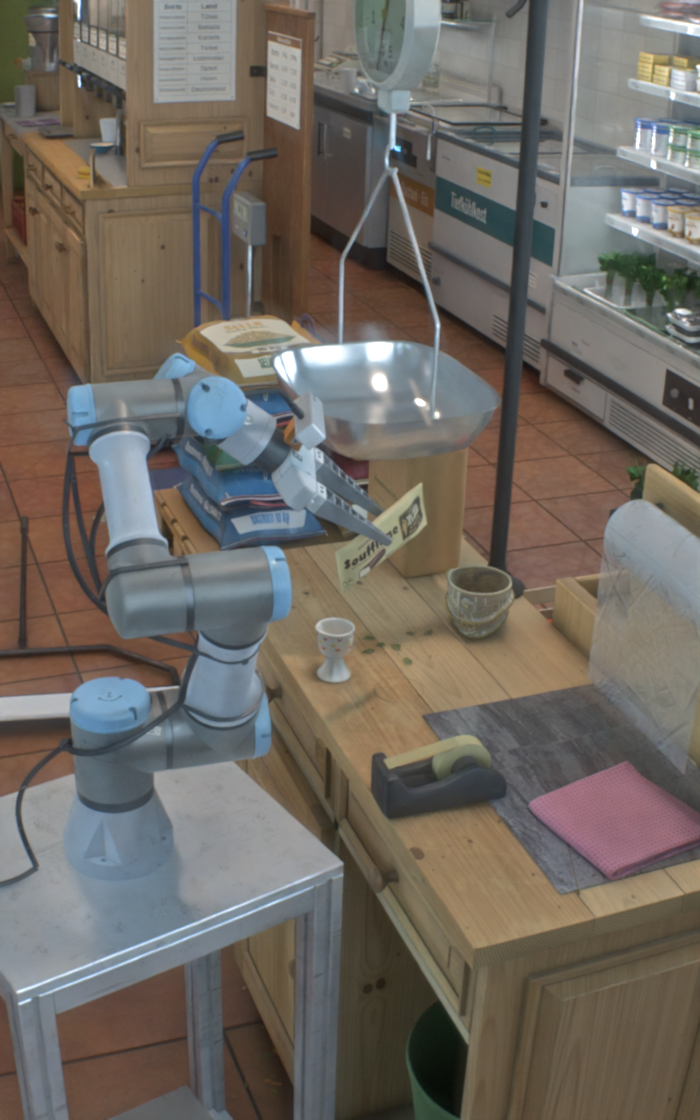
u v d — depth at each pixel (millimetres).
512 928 1409
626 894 1462
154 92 4848
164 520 4238
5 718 3267
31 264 6320
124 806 1528
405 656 1912
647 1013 1553
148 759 1511
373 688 1833
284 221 4938
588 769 1671
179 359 1522
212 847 1610
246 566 1358
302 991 1677
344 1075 2070
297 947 1656
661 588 1534
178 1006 2494
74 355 5426
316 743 1877
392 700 1807
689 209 5053
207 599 1342
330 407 1994
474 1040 1489
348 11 9090
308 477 1560
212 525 3955
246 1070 2357
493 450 5071
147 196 5008
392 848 1651
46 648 3621
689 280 5195
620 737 1737
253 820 1661
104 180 5091
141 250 5080
